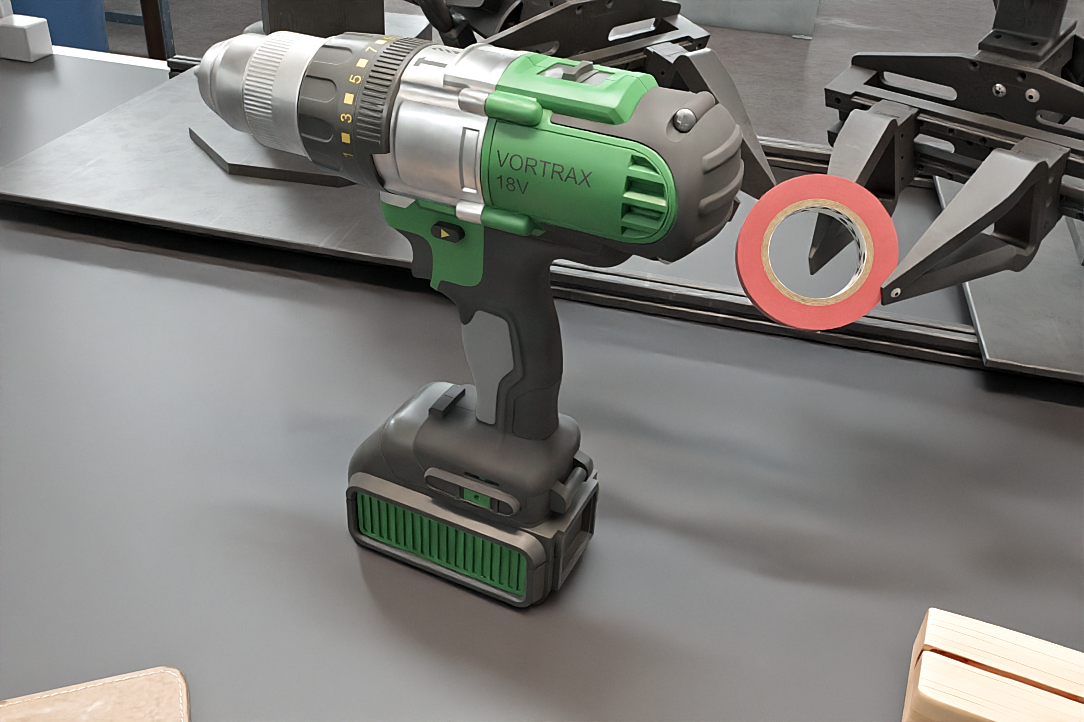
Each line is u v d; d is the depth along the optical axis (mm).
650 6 479
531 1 451
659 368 592
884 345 619
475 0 460
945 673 372
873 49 4104
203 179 719
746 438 539
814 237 422
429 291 654
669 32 483
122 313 607
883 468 524
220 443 507
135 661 390
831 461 526
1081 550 479
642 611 429
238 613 413
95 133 780
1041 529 491
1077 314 628
